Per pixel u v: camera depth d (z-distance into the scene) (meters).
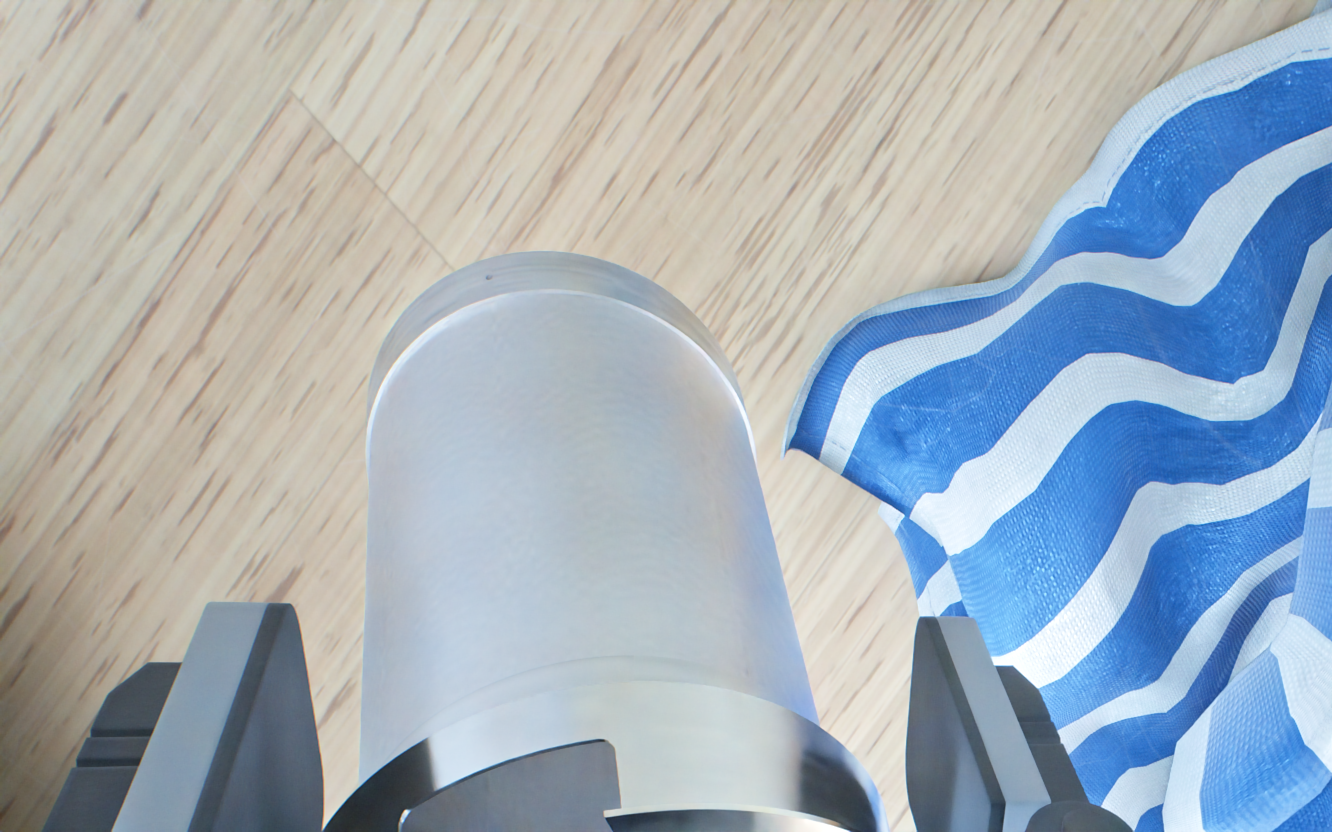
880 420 0.249
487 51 0.245
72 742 0.252
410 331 0.166
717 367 0.184
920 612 0.269
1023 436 0.245
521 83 0.247
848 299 0.260
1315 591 0.248
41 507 0.246
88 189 0.239
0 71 0.235
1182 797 0.257
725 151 0.253
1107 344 0.246
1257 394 0.257
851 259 0.259
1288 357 0.257
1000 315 0.253
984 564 0.249
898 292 0.261
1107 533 0.247
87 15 0.235
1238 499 0.259
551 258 0.170
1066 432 0.243
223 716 0.109
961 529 0.250
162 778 0.101
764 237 0.256
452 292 0.166
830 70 0.254
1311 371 0.259
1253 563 0.261
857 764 0.153
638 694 0.130
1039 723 0.146
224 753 0.105
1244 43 0.263
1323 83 0.243
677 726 0.130
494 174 0.248
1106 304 0.249
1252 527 0.259
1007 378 0.247
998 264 0.263
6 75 0.235
